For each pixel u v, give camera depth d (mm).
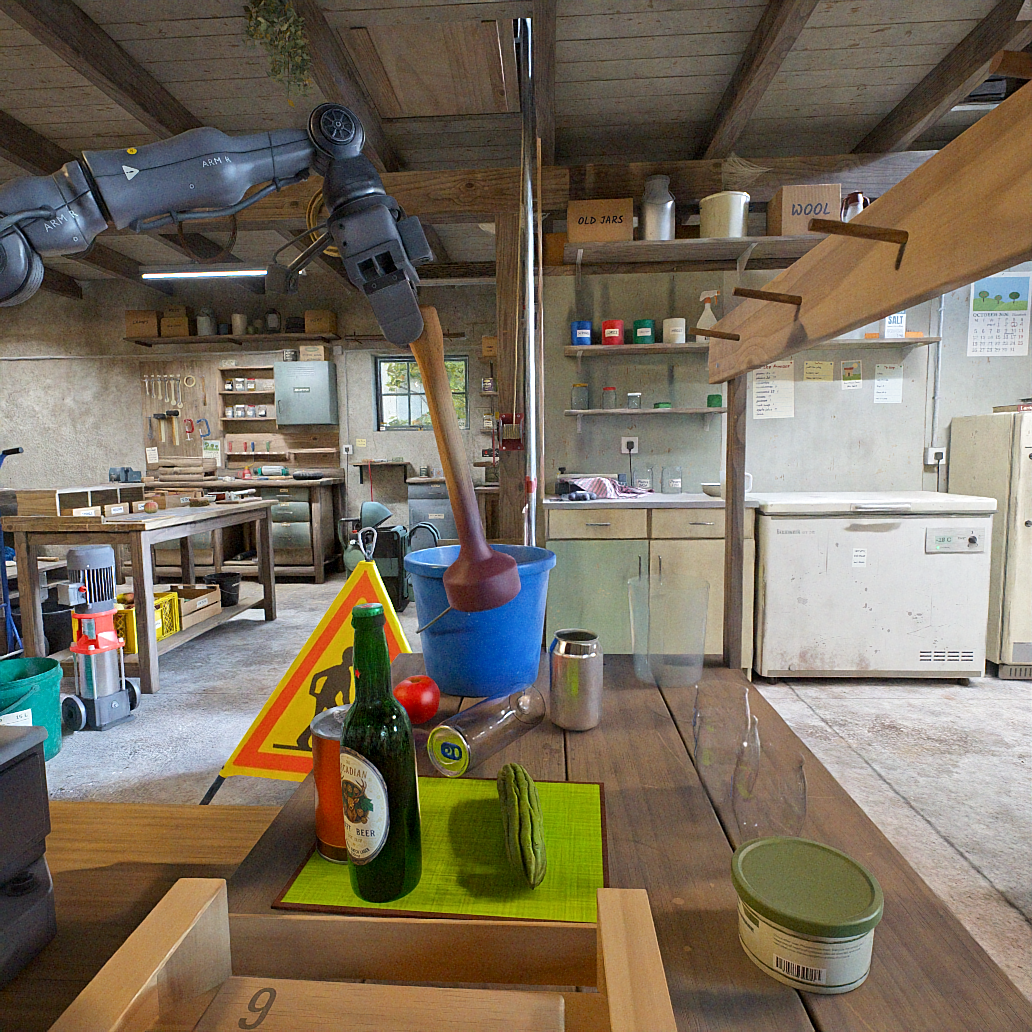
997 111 376
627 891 399
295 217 3501
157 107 2898
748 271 3443
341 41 2670
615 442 3569
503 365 3524
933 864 1728
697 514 2987
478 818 613
